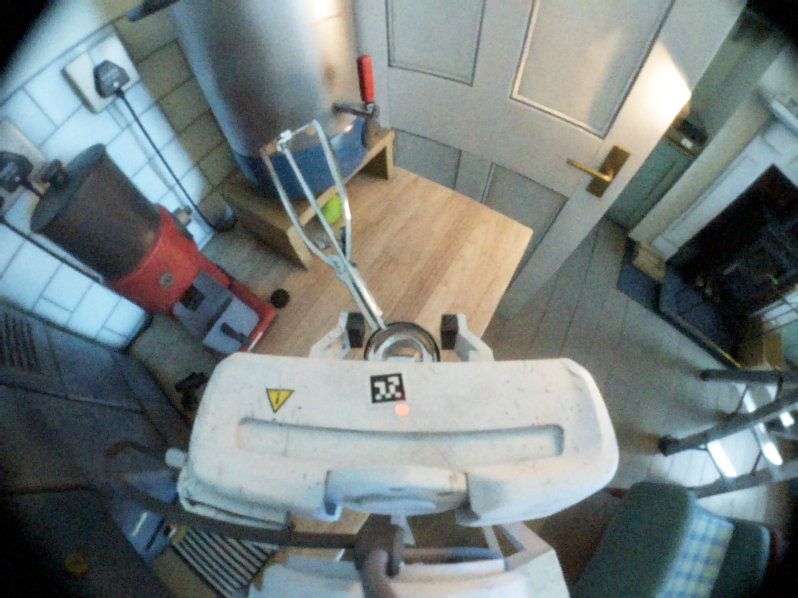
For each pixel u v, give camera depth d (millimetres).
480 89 568
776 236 791
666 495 650
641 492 777
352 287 177
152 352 461
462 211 595
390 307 506
